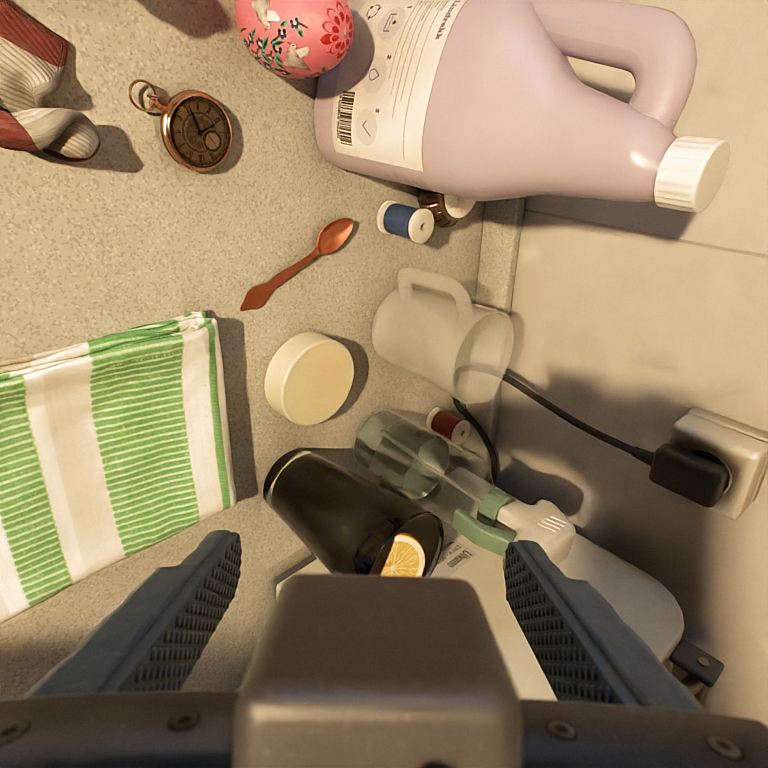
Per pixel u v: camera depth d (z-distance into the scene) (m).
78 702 0.104
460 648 0.078
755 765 0.098
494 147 0.355
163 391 0.423
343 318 0.543
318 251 0.489
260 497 0.549
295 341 0.502
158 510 0.459
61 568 0.424
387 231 0.532
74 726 0.098
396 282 0.576
